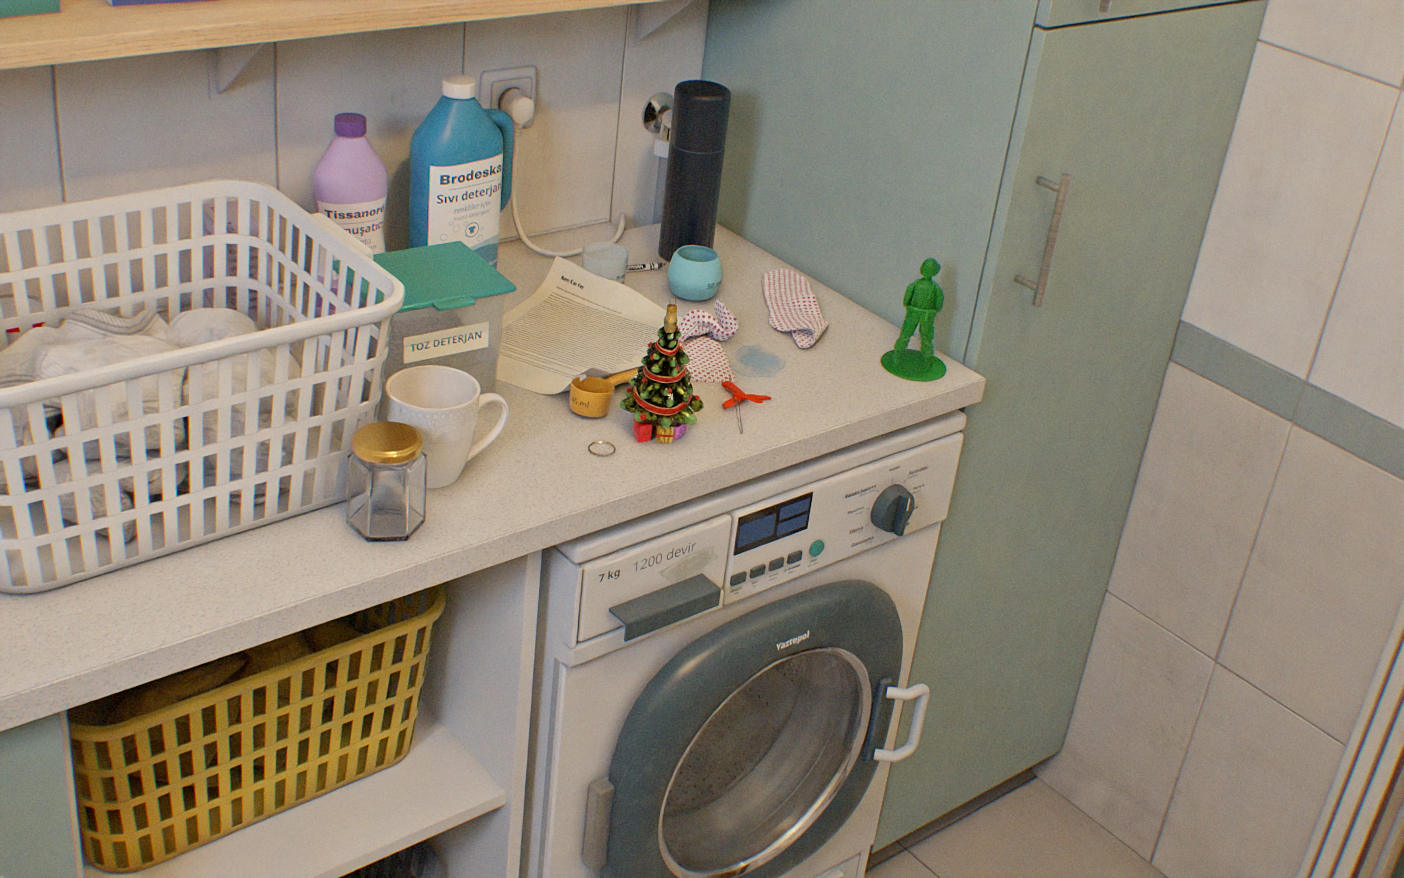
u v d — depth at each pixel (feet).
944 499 6.818
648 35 7.251
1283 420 7.235
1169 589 7.952
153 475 4.881
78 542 4.912
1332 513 7.147
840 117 6.885
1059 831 8.619
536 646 5.909
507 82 6.829
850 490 6.360
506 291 5.734
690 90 6.763
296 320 5.631
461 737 6.274
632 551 5.702
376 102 6.517
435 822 5.897
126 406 4.790
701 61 7.517
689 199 6.927
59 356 4.841
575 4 6.109
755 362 6.468
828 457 6.239
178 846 5.585
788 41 7.027
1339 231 6.810
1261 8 6.792
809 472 6.159
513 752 5.958
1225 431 7.486
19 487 4.458
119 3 5.293
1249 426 7.379
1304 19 6.713
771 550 6.205
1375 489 6.957
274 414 4.896
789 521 6.187
